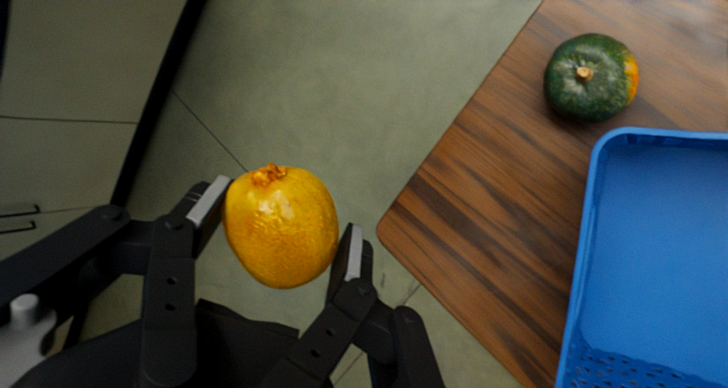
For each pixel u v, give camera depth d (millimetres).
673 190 325
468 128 414
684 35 317
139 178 2014
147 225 139
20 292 96
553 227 382
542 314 393
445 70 1186
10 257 103
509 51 388
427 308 1279
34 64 1296
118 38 1442
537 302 394
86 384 87
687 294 325
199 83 1730
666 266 332
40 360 93
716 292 316
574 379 312
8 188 1510
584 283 317
